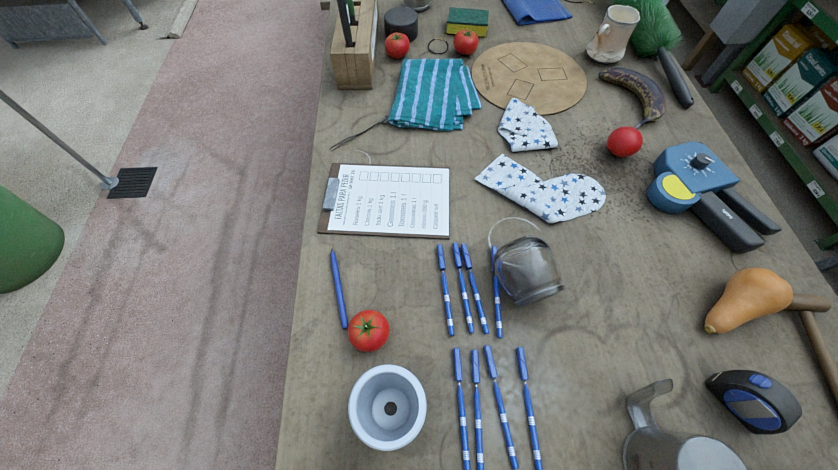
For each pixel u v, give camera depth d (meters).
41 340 1.370
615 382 0.465
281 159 1.806
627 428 0.439
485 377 0.472
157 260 1.532
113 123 1.965
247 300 1.433
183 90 2.092
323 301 0.529
